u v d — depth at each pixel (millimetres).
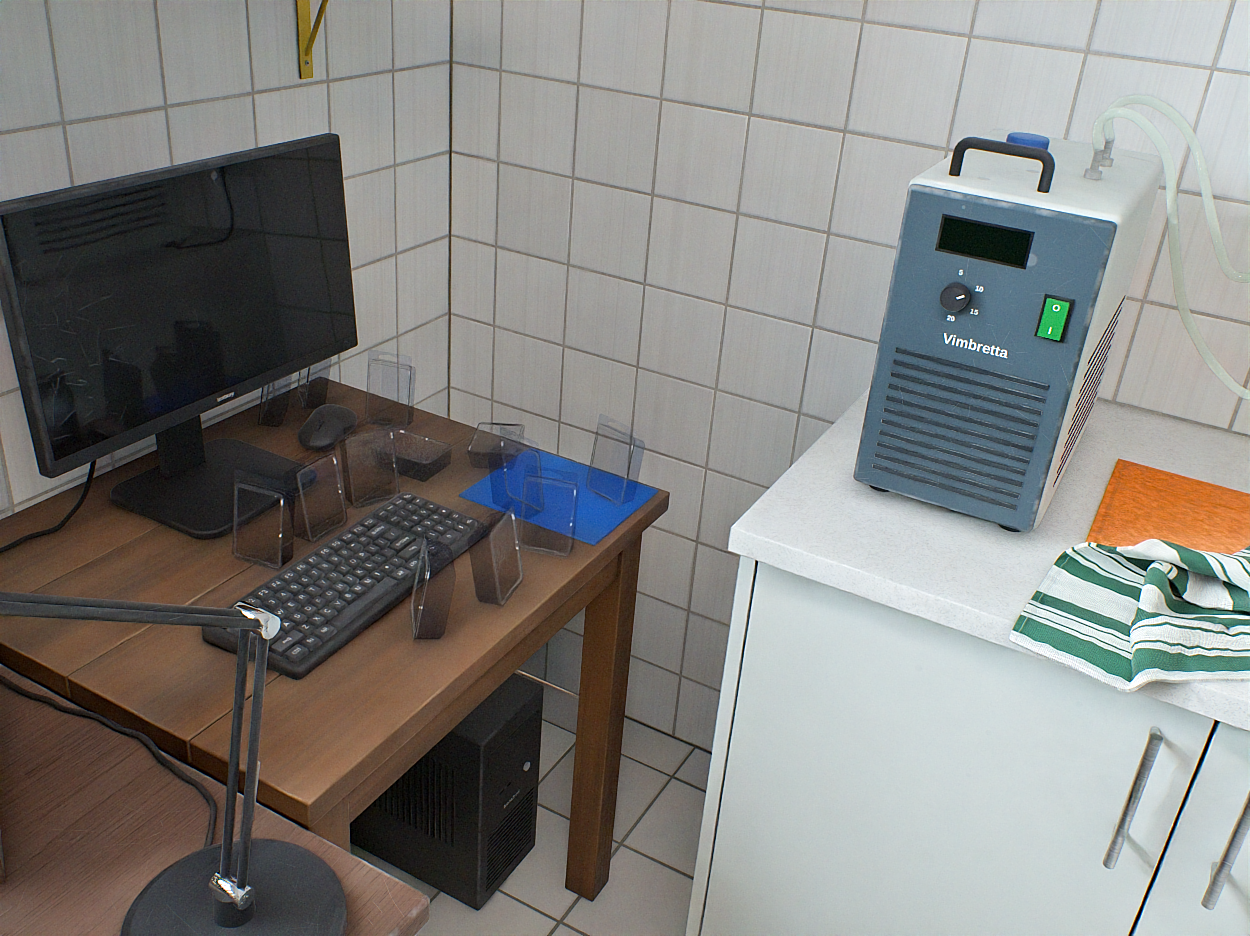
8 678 1154
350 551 1363
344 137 1768
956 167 1179
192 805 1023
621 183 1870
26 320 1175
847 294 1751
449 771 1749
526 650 1417
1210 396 1552
